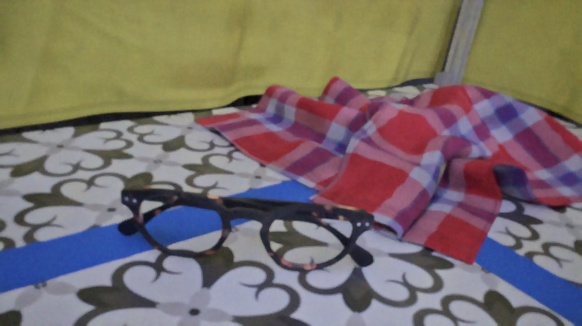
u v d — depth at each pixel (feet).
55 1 1.275
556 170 1.453
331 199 1.145
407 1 2.010
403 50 2.141
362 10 1.926
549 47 2.095
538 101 2.182
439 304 0.868
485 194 1.220
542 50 2.117
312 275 0.900
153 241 0.896
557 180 1.412
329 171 1.278
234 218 0.850
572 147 1.471
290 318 0.793
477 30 2.258
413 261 0.978
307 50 1.808
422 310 0.848
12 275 0.804
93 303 0.770
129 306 0.774
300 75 1.850
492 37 2.231
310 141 1.383
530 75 2.178
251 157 1.322
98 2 1.352
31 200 1.013
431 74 2.402
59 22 1.303
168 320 0.757
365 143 1.226
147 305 0.781
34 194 1.036
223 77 1.634
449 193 1.255
